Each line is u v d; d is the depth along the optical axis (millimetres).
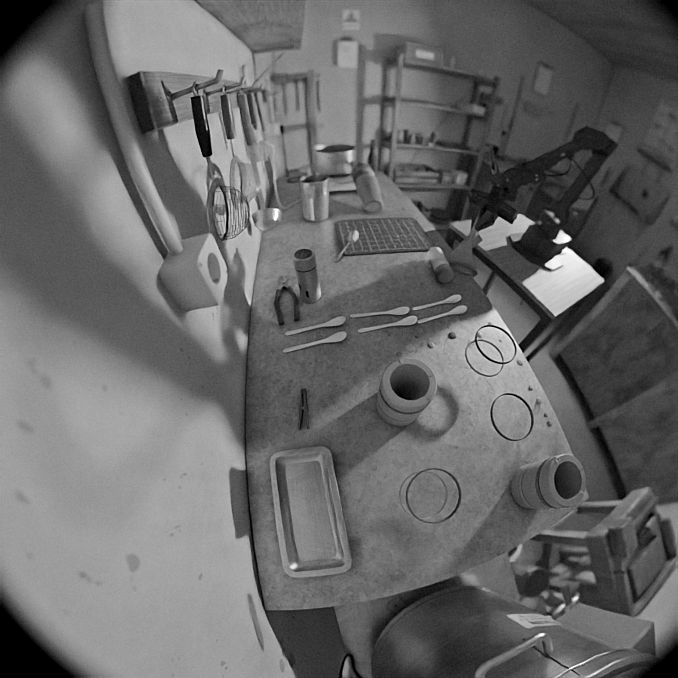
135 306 167
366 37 1015
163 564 107
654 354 692
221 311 375
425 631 212
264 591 220
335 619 507
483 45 1038
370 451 367
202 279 227
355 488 330
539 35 849
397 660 170
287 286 583
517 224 815
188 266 212
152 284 195
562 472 265
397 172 1745
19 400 50
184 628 80
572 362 1262
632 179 1366
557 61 1018
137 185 150
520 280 591
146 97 120
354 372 456
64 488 62
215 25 221
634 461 744
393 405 326
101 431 106
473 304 572
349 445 373
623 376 883
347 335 508
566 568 590
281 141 1597
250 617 165
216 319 351
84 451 86
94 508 76
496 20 825
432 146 1602
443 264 593
